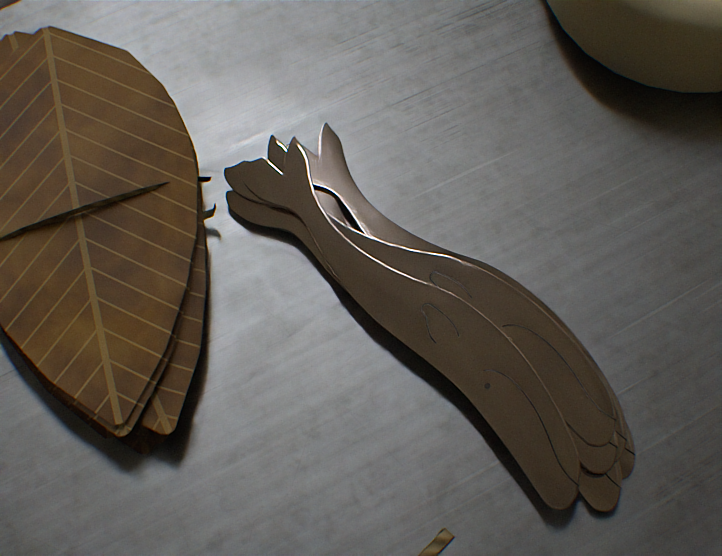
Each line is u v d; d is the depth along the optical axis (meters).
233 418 0.352
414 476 0.345
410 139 0.398
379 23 0.421
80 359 0.339
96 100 0.380
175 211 0.362
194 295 0.353
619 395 0.358
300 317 0.367
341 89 0.407
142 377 0.337
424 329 0.354
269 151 0.382
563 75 0.413
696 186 0.393
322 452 0.348
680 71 0.387
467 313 0.354
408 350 0.363
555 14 0.413
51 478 0.341
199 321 0.350
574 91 0.410
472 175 0.392
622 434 0.346
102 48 0.389
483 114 0.404
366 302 0.359
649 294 0.374
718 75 0.388
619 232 0.384
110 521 0.336
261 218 0.377
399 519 0.339
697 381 0.361
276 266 0.375
